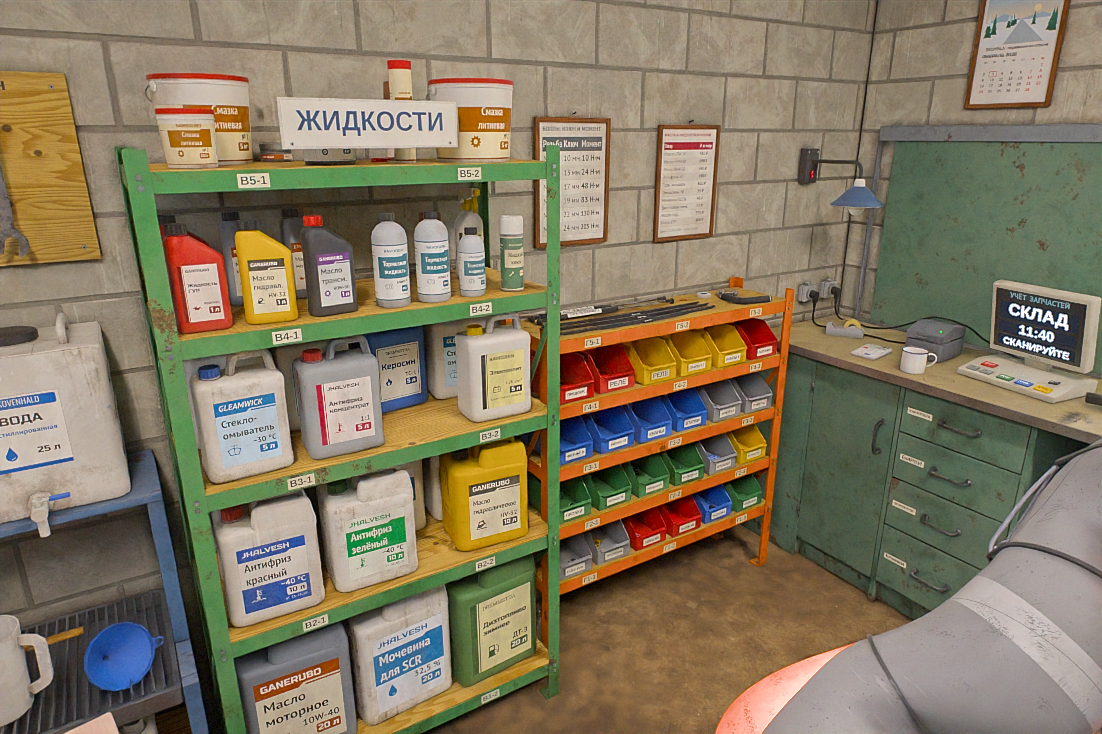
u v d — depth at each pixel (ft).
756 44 8.801
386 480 6.069
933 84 9.322
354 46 6.298
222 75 5.140
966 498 7.936
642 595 9.402
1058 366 7.737
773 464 9.550
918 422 8.275
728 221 9.336
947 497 8.125
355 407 5.721
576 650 8.400
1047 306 7.624
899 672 1.980
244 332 5.015
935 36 9.186
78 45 5.265
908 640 2.028
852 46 9.733
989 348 9.165
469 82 5.492
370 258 6.874
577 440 8.060
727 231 9.373
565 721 7.382
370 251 6.856
